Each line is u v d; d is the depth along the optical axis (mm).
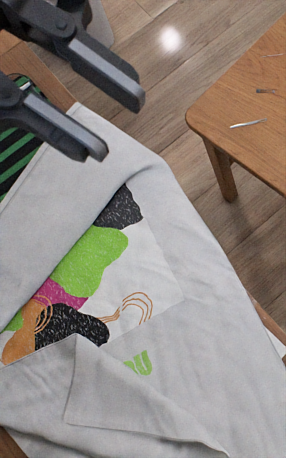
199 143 1587
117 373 651
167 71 1654
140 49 1677
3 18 248
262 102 1108
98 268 704
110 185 715
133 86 246
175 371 666
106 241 714
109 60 248
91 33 1576
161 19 1705
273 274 1473
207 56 1665
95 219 723
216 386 659
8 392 655
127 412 649
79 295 695
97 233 717
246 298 689
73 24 240
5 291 690
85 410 650
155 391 648
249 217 1520
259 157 1075
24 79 782
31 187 733
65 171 739
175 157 1576
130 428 644
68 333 682
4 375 661
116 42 1685
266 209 1525
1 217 723
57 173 738
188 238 712
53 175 738
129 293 693
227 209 1528
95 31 1581
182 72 1652
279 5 1709
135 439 641
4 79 231
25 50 800
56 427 638
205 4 1716
